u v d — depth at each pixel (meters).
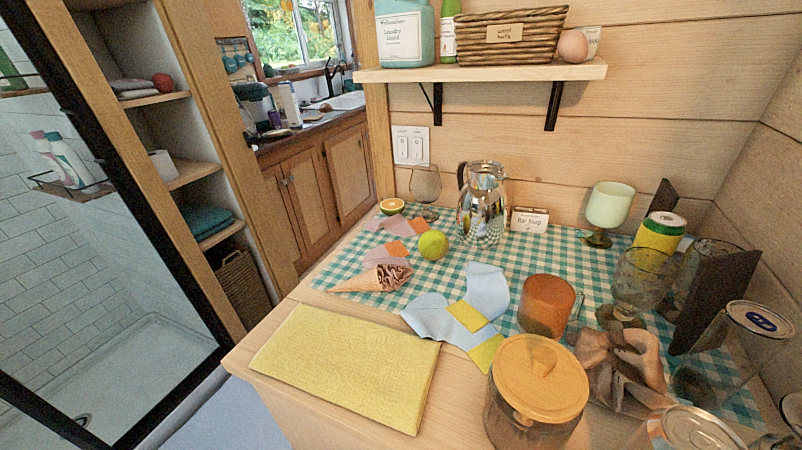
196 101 1.126
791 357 0.399
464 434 0.400
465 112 0.758
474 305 0.581
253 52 2.055
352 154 2.363
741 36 0.505
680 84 0.567
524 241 0.749
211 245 1.297
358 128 2.362
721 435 0.243
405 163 0.901
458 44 0.559
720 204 0.612
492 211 0.660
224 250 1.624
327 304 0.615
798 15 0.471
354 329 0.543
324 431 0.523
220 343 1.450
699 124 0.586
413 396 0.435
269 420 1.277
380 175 0.954
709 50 0.529
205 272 1.250
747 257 0.408
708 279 0.413
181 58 1.041
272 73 2.226
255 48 2.063
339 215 2.343
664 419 0.258
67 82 0.816
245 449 1.190
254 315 1.632
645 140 0.635
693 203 0.659
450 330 0.534
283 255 1.626
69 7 1.000
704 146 0.601
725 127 0.573
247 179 1.338
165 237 1.108
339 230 2.418
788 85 0.496
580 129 0.673
